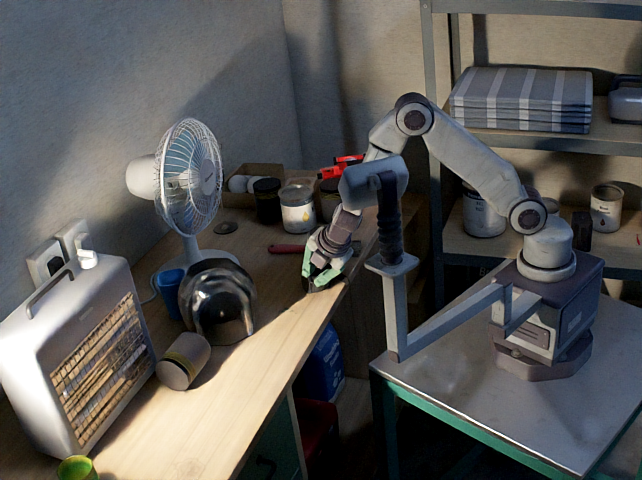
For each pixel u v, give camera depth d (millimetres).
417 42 2367
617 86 1956
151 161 1539
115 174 1680
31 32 1352
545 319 1342
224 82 2141
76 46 1494
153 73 1787
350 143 2654
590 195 2409
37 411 1103
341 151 2685
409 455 2250
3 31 1276
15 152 1353
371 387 1576
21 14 1316
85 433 1152
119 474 1146
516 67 2285
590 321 1470
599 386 1380
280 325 1487
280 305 1552
